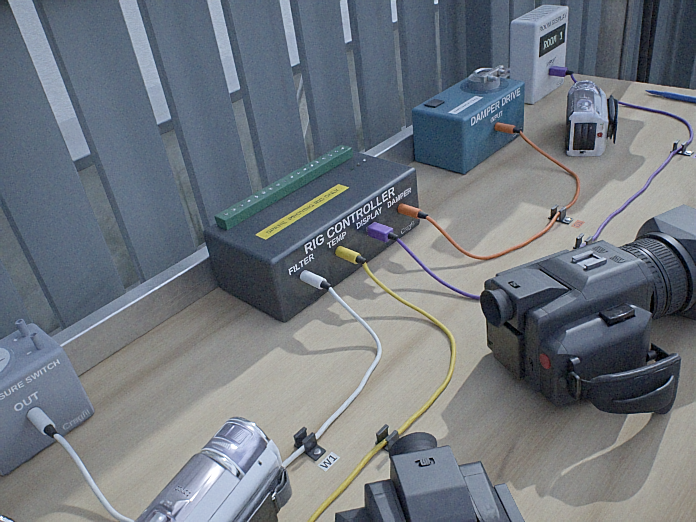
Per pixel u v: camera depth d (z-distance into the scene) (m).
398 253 0.708
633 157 0.822
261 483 0.426
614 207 0.730
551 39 0.972
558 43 0.992
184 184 2.214
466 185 0.815
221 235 0.639
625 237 0.679
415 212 0.690
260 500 0.409
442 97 0.863
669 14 2.045
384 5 1.069
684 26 2.047
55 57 0.721
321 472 0.480
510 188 0.795
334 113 1.061
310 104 1.023
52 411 0.525
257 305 0.648
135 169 0.826
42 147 0.731
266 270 0.598
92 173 1.957
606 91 1.009
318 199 0.675
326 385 0.554
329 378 0.561
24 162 0.721
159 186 0.860
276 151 0.993
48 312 1.992
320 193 0.686
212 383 0.574
